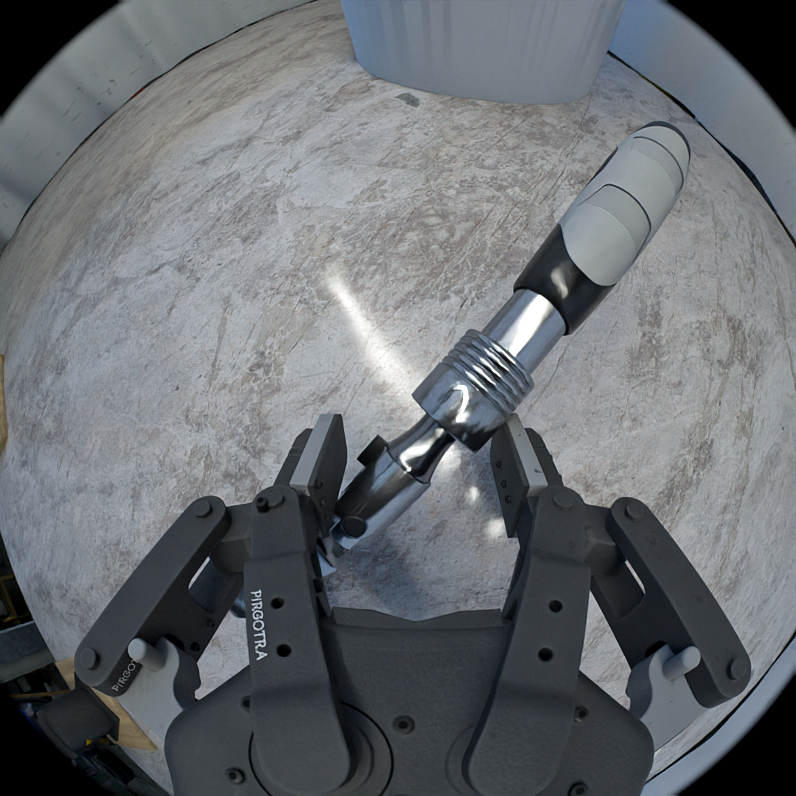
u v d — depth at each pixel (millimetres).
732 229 162
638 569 52
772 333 148
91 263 217
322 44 236
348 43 231
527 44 128
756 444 142
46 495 191
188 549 60
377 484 96
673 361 158
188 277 196
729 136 154
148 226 211
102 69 188
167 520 175
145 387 188
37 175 256
